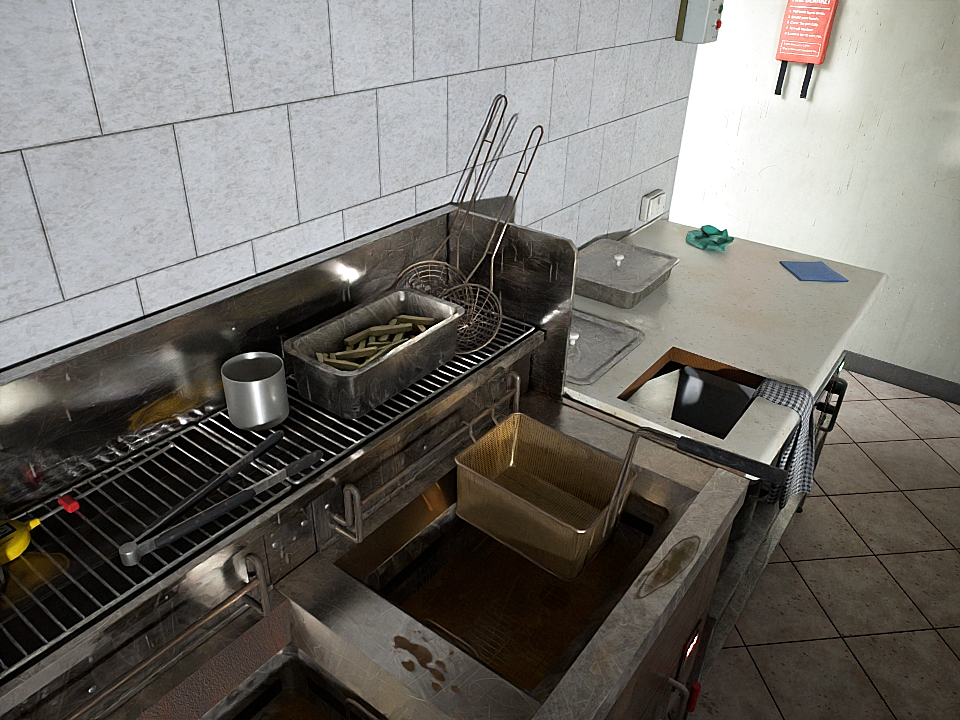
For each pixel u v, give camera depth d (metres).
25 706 0.814
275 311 1.248
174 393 1.134
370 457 1.154
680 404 2.056
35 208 0.898
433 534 1.310
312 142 1.215
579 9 1.740
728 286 2.091
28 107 0.855
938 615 2.218
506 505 1.235
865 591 2.292
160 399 1.116
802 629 2.156
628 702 1.154
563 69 1.770
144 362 1.073
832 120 3.137
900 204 3.104
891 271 3.229
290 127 1.170
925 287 3.171
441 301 1.378
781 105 3.237
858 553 2.437
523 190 1.805
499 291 1.552
